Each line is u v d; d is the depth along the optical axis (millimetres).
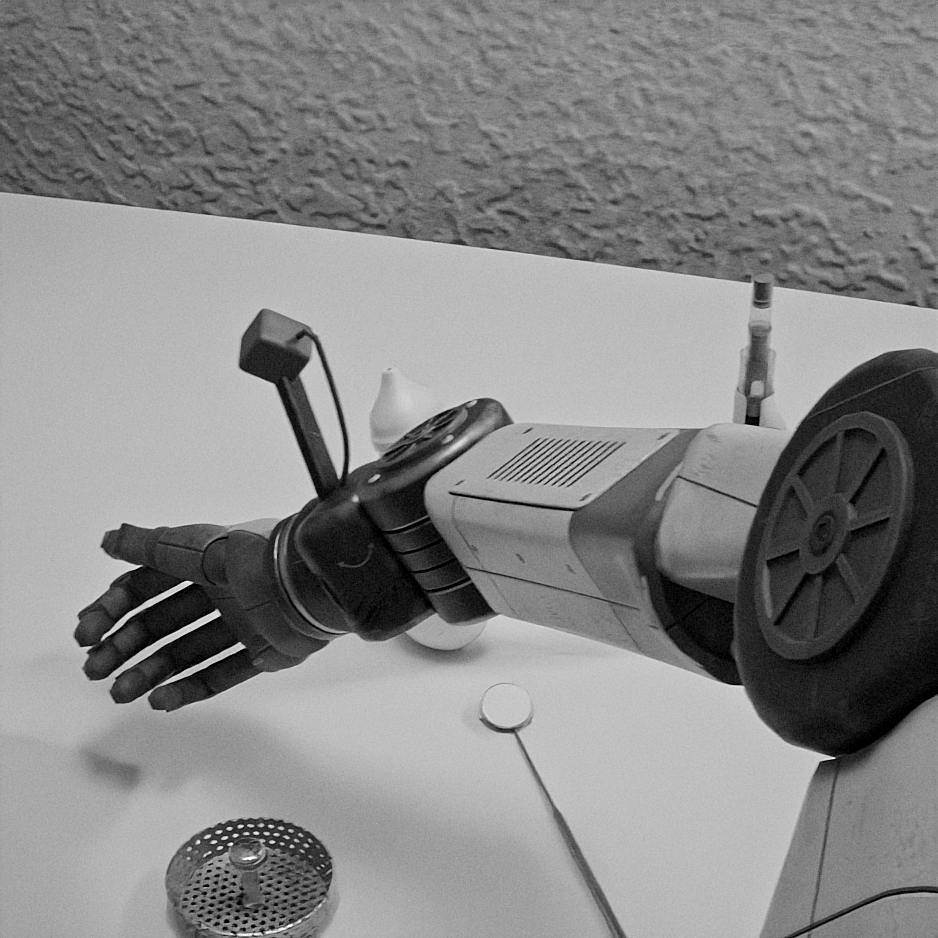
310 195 1637
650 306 1400
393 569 847
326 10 1539
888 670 429
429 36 1521
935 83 1401
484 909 916
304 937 897
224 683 977
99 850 951
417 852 949
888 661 429
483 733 1022
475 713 1036
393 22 1525
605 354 1345
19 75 1670
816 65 1426
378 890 928
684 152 1501
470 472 759
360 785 990
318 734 1024
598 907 916
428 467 797
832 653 449
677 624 589
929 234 1467
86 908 917
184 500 1206
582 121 1517
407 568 833
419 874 937
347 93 1573
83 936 902
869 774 435
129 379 1328
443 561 811
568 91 1507
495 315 1393
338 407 849
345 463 860
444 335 1370
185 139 1649
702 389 1305
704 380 1314
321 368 1336
